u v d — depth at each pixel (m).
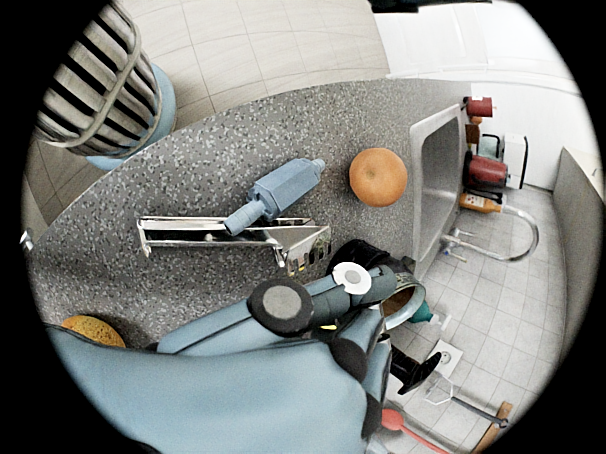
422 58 1.238
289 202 0.140
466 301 0.439
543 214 0.500
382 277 0.084
